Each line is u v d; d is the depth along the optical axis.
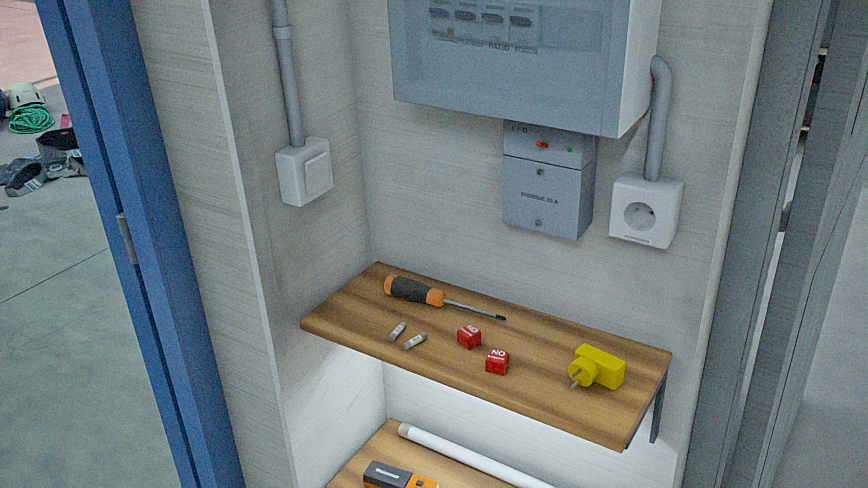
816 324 1.699
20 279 3.000
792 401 1.684
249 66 0.917
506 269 1.110
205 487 1.318
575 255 1.031
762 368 1.144
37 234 3.333
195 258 1.093
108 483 2.045
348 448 1.348
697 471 1.204
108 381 2.424
